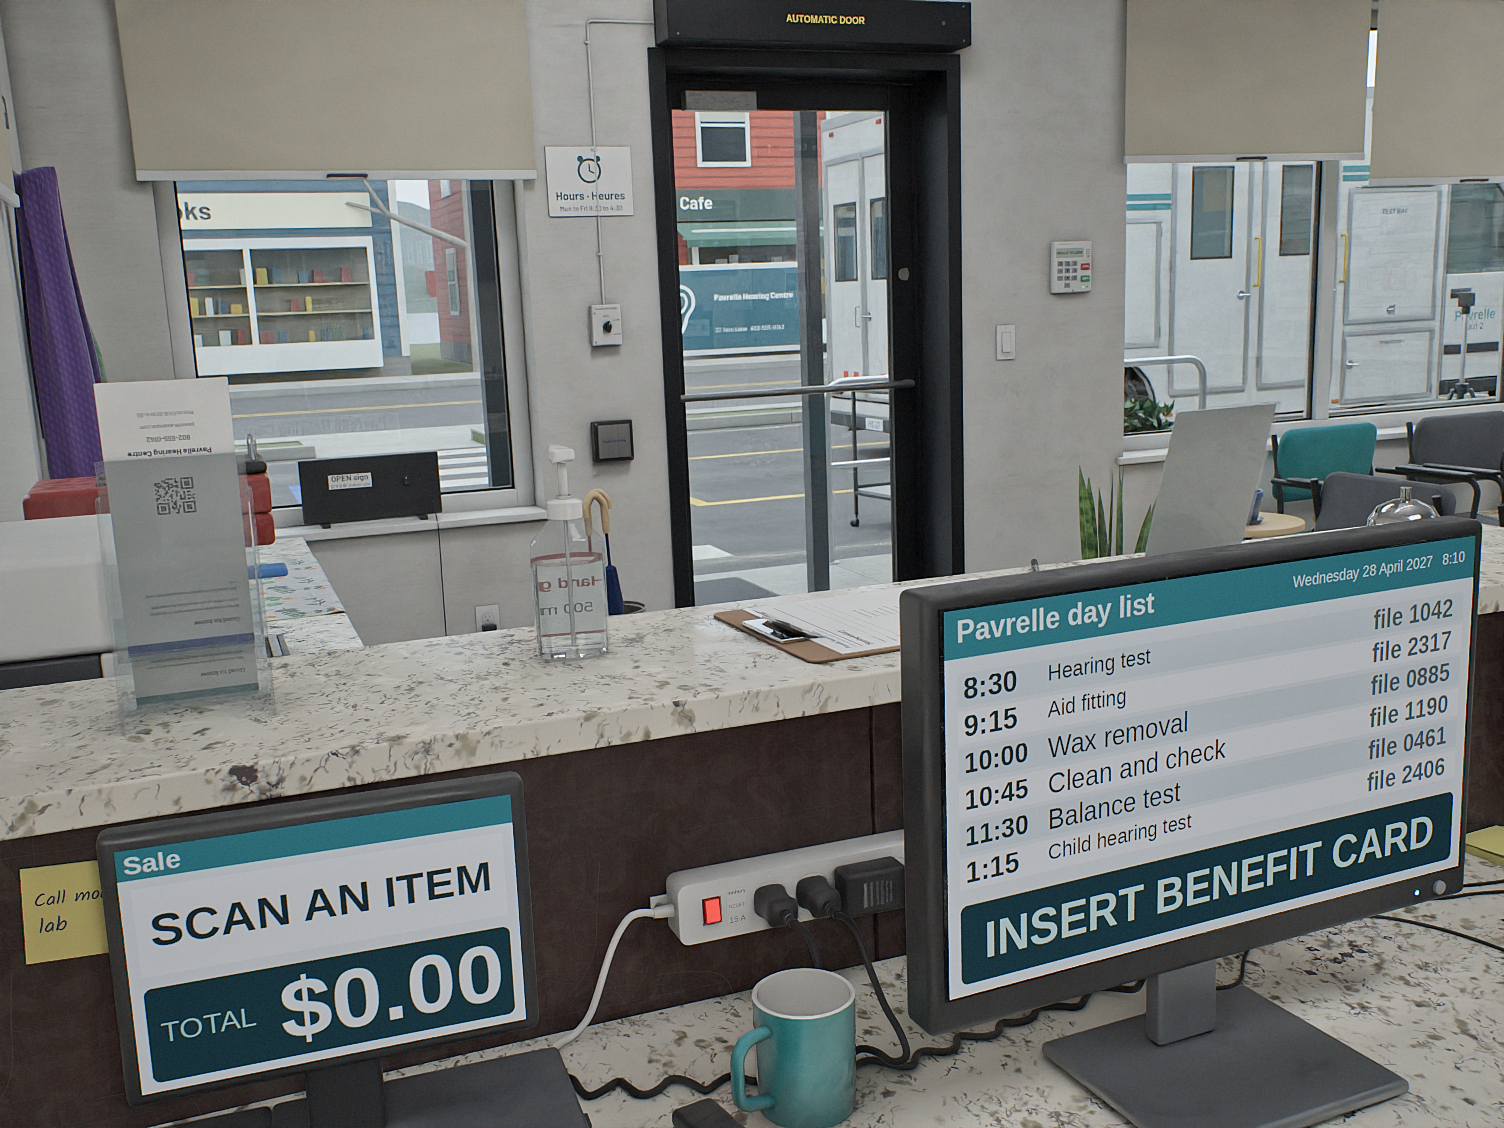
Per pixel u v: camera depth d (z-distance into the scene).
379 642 4.263
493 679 1.241
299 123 3.930
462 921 0.954
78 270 3.821
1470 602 1.203
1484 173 5.461
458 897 0.951
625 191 4.308
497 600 4.372
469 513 4.372
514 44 4.101
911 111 4.835
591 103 4.230
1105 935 1.096
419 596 4.284
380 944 0.939
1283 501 5.180
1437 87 5.316
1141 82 4.863
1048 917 1.070
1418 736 1.203
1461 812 1.239
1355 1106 1.112
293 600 2.617
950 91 4.634
